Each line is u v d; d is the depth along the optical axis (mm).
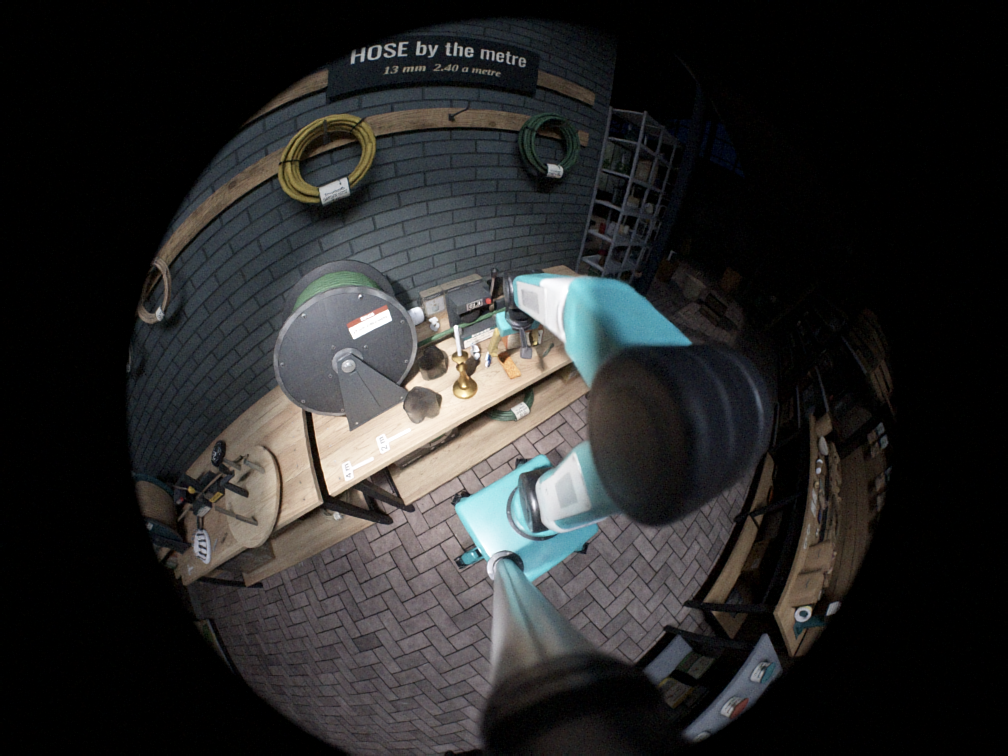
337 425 686
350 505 813
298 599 764
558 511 269
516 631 80
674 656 595
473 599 1020
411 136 399
